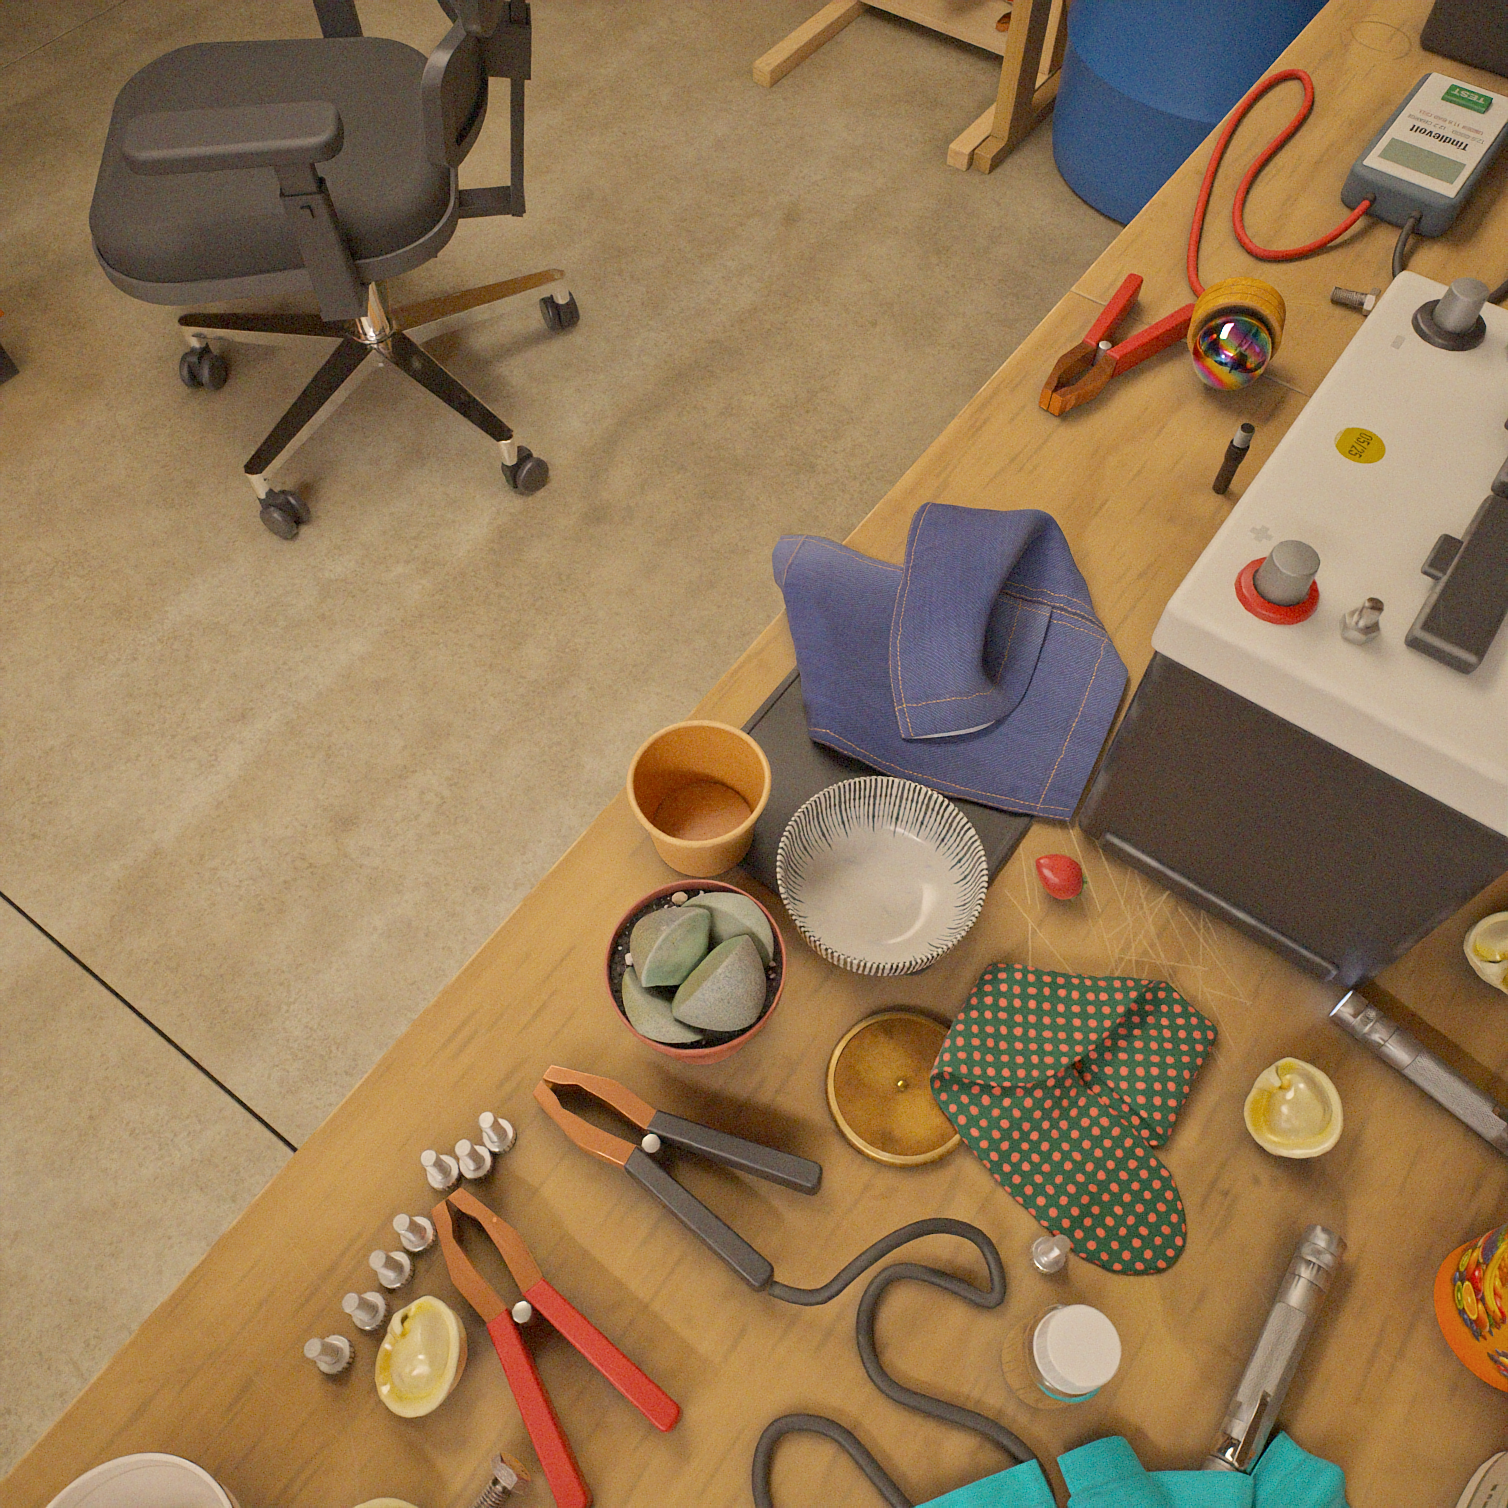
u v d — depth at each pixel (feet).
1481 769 1.508
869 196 7.838
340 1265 1.839
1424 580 1.649
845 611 2.392
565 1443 1.670
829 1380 1.760
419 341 6.675
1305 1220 1.870
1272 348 2.709
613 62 8.605
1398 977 2.068
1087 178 7.606
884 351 7.108
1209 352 2.653
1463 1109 1.911
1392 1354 1.776
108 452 6.708
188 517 6.469
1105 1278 1.829
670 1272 1.834
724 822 2.185
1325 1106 1.861
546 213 7.754
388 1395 1.713
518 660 5.998
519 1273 1.778
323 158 4.688
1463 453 1.767
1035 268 7.480
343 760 5.710
